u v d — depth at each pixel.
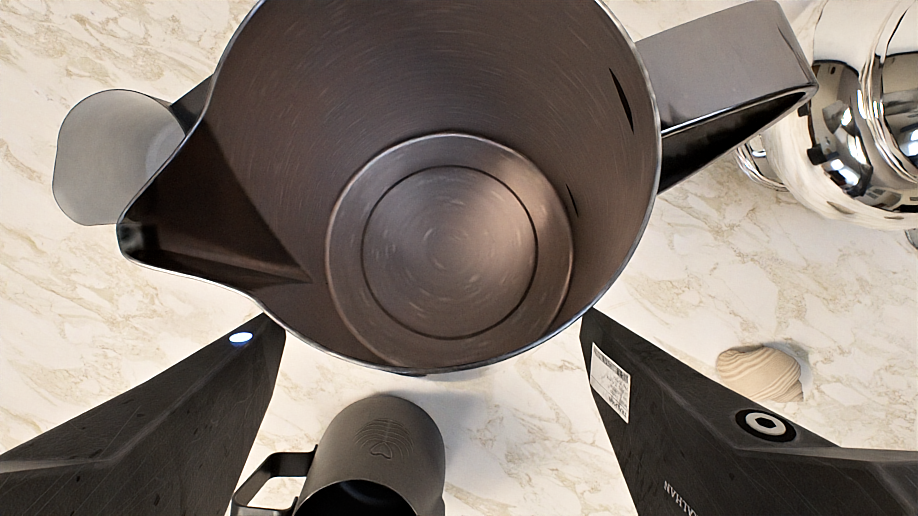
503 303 0.185
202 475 0.089
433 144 0.196
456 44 0.130
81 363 0.367
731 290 0.377
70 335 0.364
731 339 0.381
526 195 0.193
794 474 0.062
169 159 0.086
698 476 0.081
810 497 0.060
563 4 0.097
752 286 0.378
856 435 0.393
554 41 0.111
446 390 0.378
